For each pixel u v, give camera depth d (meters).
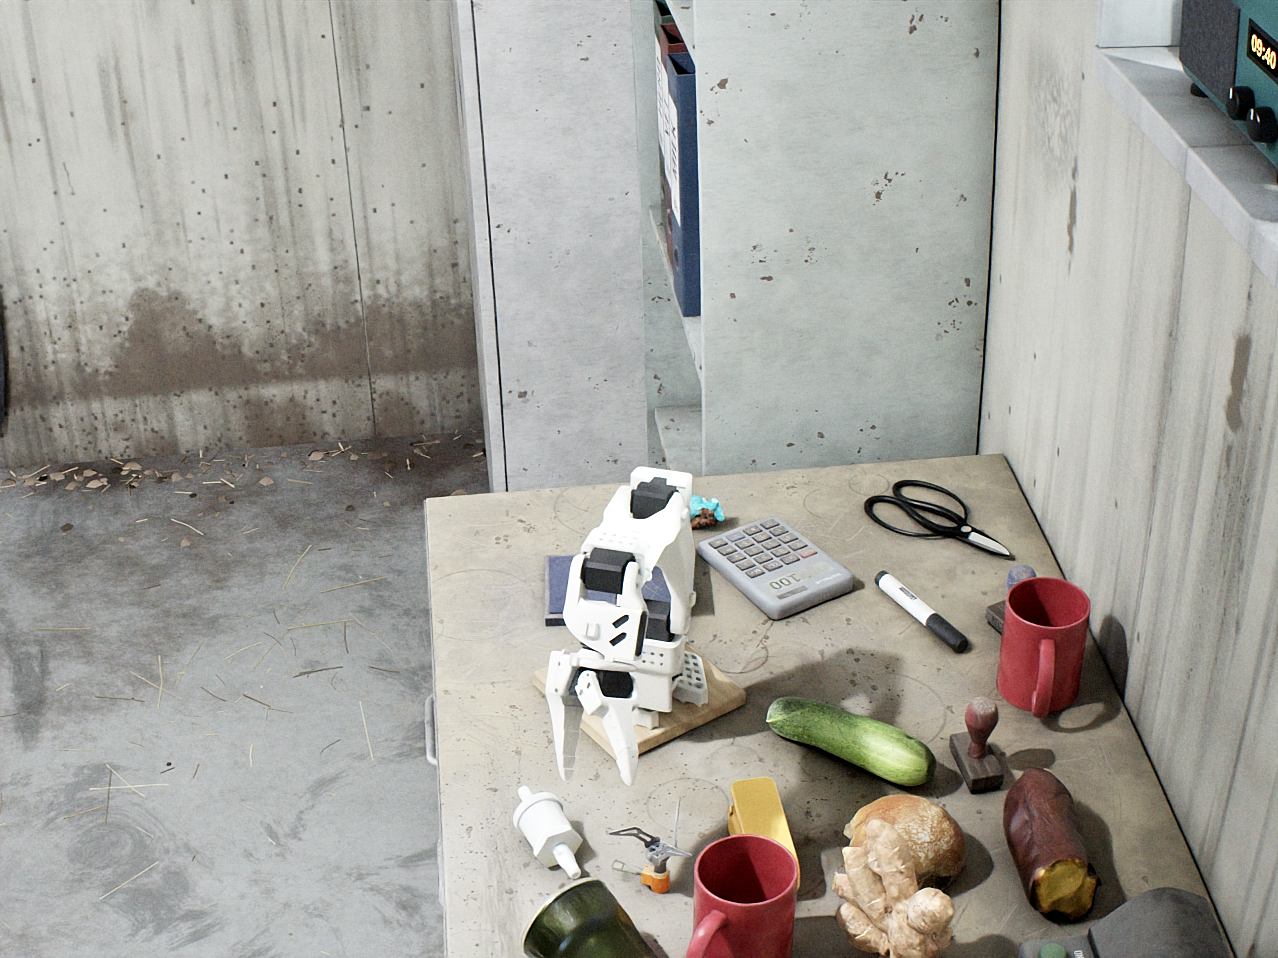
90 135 3.439
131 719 3.118
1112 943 1.389
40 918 2.756
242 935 2.687
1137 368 1.644
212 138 3.437
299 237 3.535
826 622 1.897
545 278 2.858
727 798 1.704
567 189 2.781
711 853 1.523
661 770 1.747
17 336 3.659
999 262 2.065
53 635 3.333
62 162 3.468
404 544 3.445
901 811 1.571
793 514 2.059
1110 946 1.389
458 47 2.806
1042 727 1.724
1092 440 1.792
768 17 1.960
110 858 2.849
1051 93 1.808
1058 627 1.688
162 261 3.569
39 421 3.756
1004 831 1.585
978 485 2.063
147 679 3.202
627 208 2.793
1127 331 1.662
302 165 3.460
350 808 2.885
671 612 1.695
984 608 1.883
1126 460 1.696
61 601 3.415
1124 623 1.732
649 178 2.684
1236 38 1.399
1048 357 1.916
